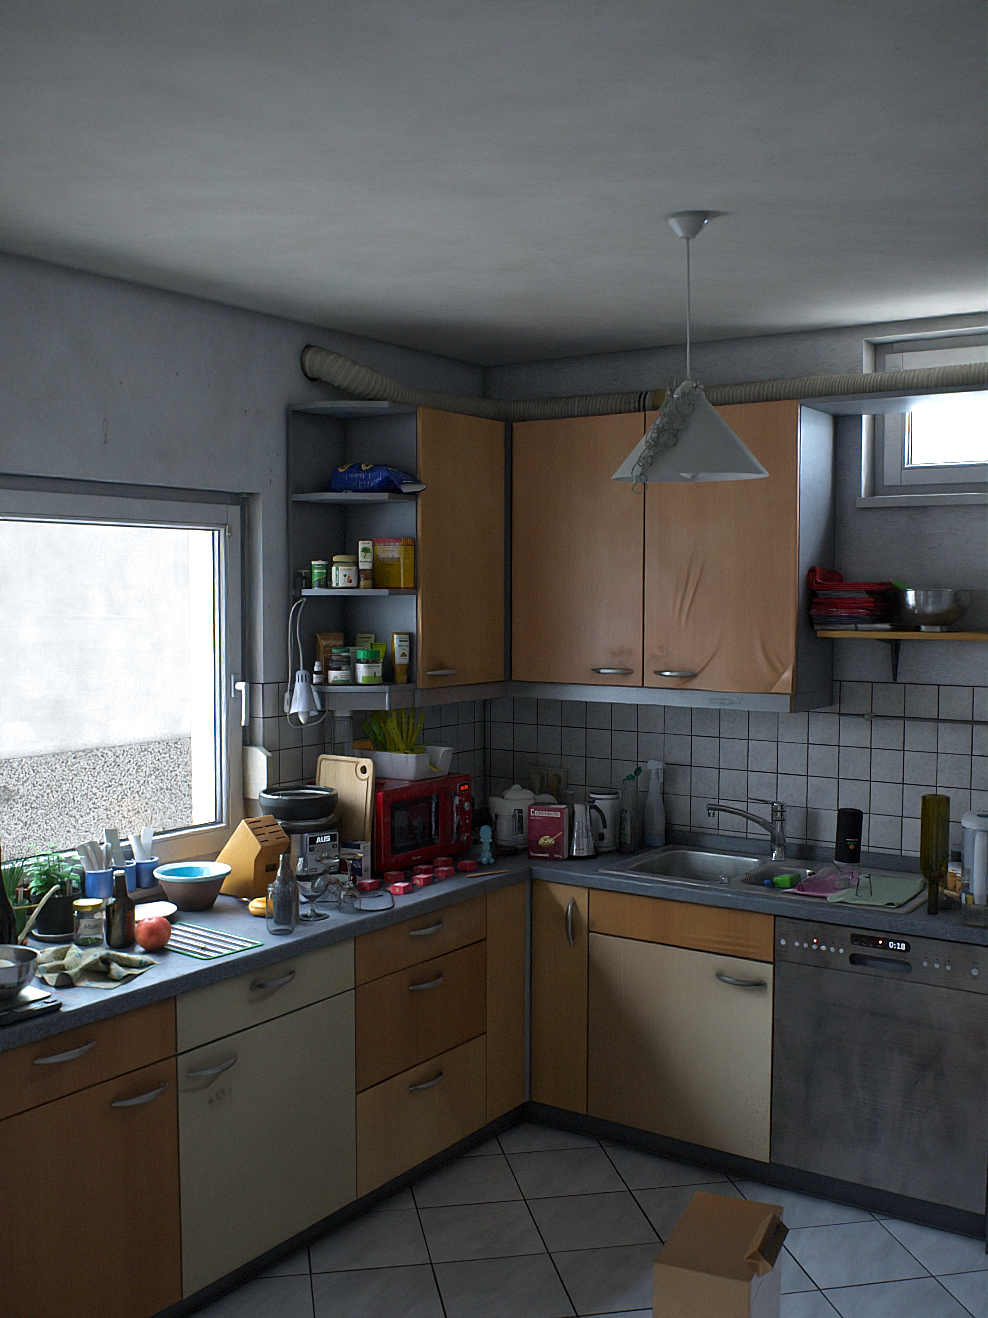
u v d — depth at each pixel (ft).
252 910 11.205
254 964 10.098
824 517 13.103
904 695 13.050
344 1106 11.132
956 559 12.713
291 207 9.106
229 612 12.668
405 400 13.634
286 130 7.555
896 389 12.580
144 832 11.857
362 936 11.258
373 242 10.043
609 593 13.714
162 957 9.963
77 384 10.909
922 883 12.321
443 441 13.370
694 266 10.764
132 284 11.343
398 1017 11.709
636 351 14.589
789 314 12.623
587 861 13.566
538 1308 10.169
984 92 6.891
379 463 13.380
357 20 6.068
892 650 13.037
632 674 13.603
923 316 12.650
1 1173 8.331
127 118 7.337
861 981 11.485
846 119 7.333
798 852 13.697
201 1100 9.763
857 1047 11.530
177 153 7.947
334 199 8.920
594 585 13.812
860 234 9.738
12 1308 8.420
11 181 8.464
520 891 13.296
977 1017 10.922
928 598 12.138
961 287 11.411
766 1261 8.628
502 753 15.845
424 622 13.212
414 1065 11.983
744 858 13.730
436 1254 11.015
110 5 5.884
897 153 7.900
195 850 12.405
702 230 9.673
